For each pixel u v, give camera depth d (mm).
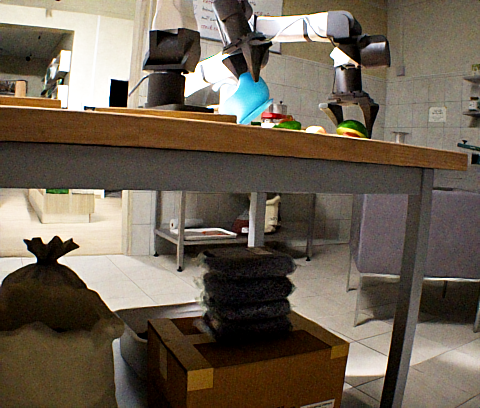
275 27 1015
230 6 911
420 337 2044
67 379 626
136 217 3492
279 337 913
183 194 3077
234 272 834
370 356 1830
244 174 697
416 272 938
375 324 2233
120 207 6534
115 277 2842
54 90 7754
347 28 915
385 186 863
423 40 4292
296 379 839
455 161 895
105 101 7474
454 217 2051
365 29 4547
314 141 691
